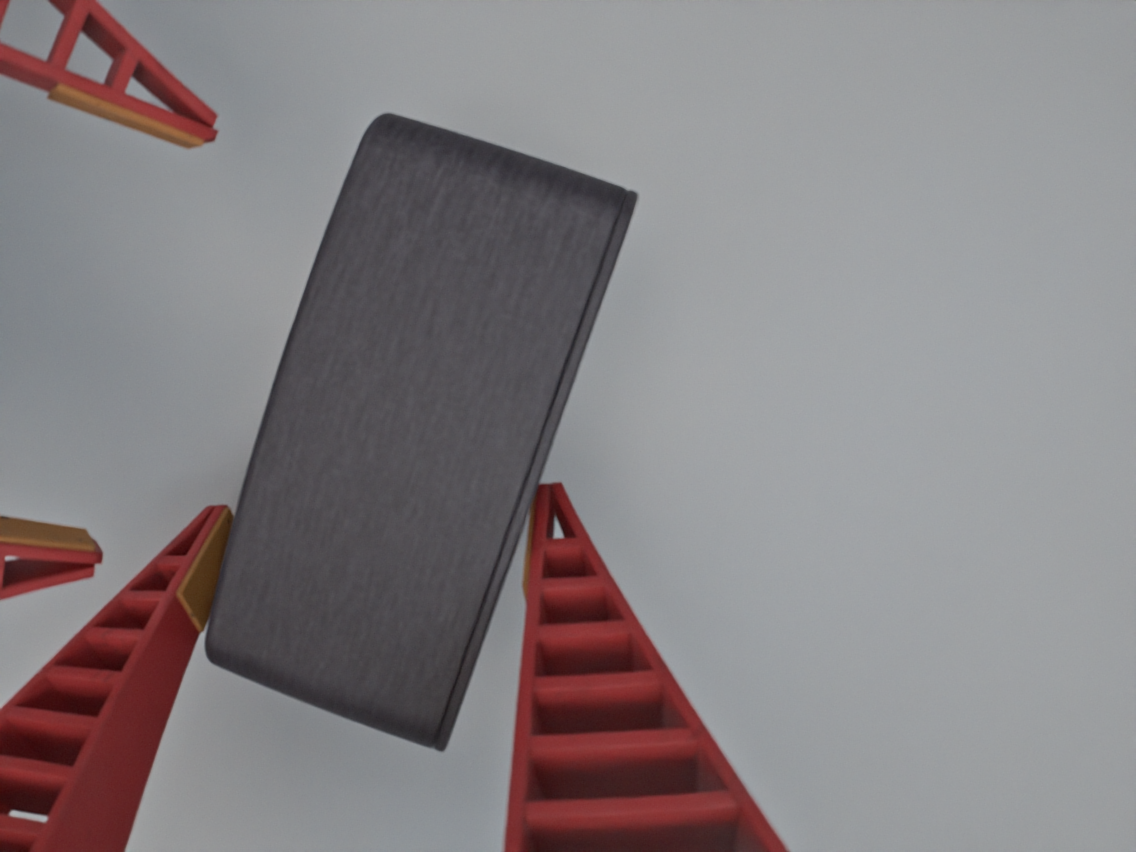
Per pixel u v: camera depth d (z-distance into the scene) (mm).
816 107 174
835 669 184
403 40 170
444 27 171
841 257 177
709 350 178
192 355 174
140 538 177
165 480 176
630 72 173
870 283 178
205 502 177
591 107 173
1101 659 187
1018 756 188
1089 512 183
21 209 170
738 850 82
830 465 180
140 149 170
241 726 181
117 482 176
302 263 174
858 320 178
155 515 176
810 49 173
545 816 79
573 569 121
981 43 174
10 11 165
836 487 181
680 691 91
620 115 173
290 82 170
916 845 189
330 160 172
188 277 173
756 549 181
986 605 184
